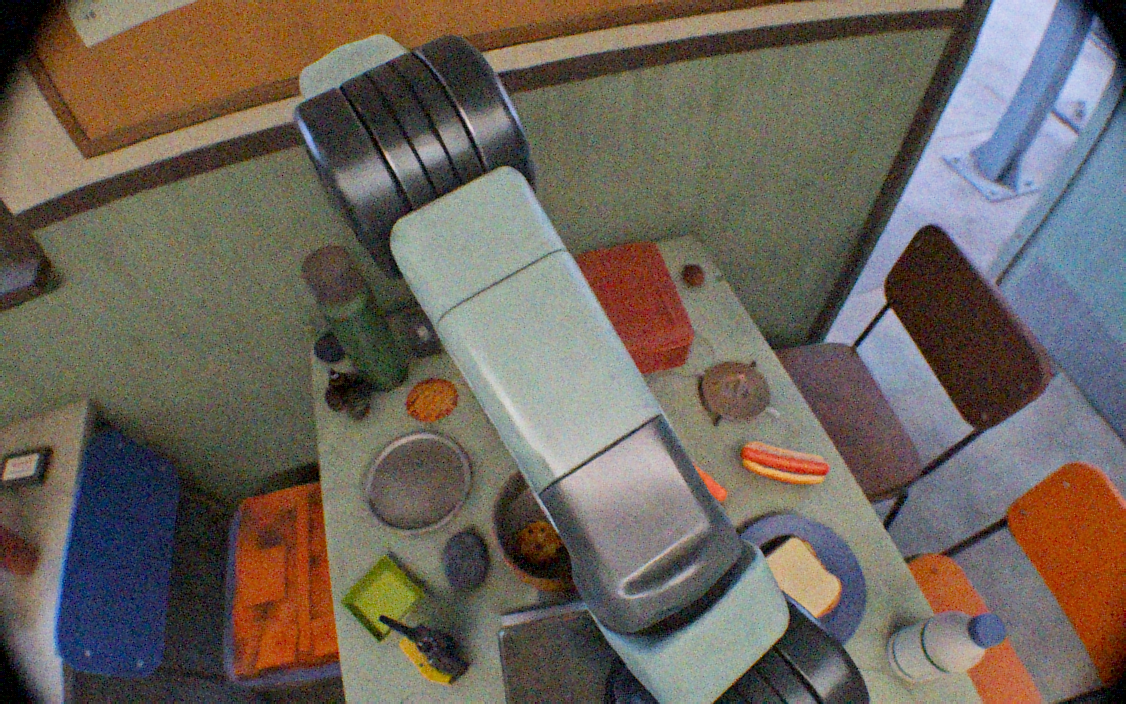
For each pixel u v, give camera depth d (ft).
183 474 4.057
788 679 0.916
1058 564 2.557
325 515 2.656
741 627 0.874
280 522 3.539
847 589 2.327
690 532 0.867
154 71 1.905
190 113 2.069
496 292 0.829
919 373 5.801
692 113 2.956
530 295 0.839
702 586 0.840
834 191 3.853
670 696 0.853
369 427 2.925
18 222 2.130
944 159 7.906
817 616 2.217
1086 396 5.532
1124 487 4.905
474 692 2.202
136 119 2.016
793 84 2.992
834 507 2.582
